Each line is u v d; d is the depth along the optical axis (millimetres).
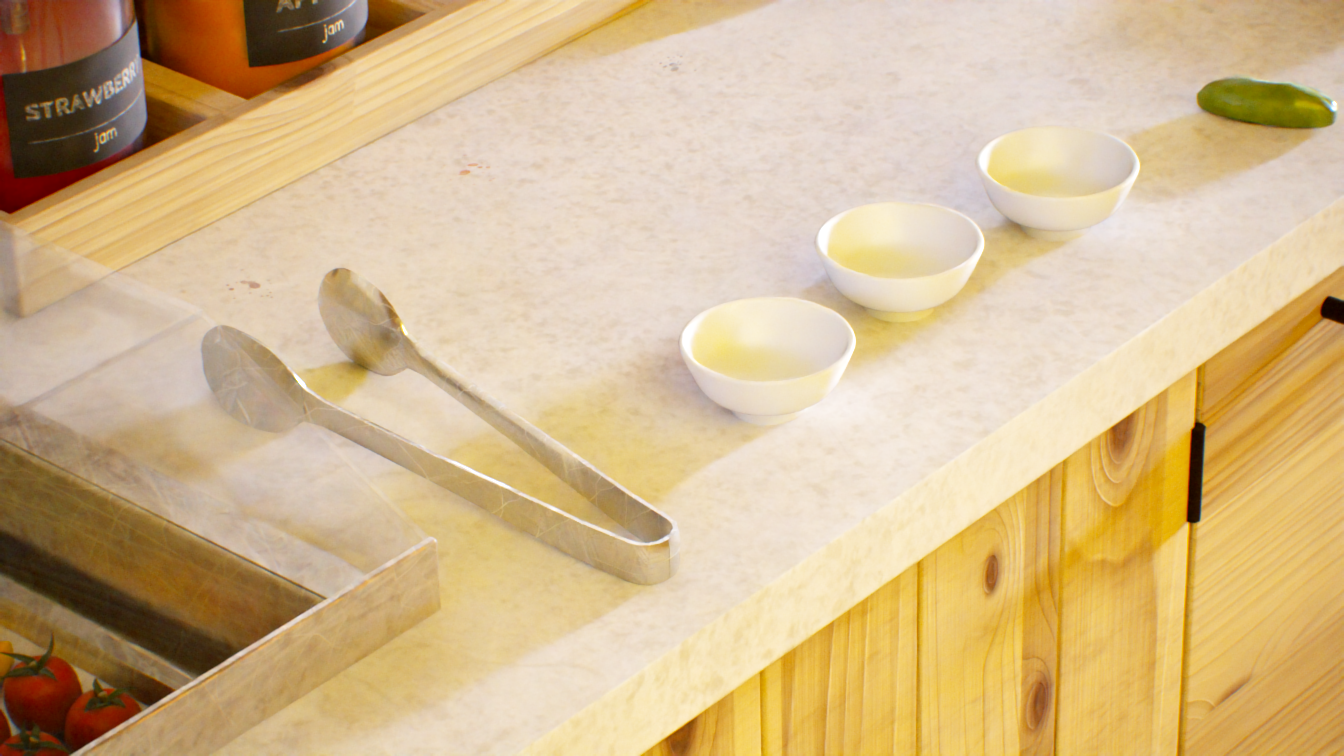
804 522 1487
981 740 1699
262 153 1722
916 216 1647
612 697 1395
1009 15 1881
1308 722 1955
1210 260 1661
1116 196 1658
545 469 1526
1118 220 1695
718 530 1484
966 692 1675
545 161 1758
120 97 1669
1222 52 1839
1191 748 1862
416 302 1647
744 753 1552
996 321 1620
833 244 1634
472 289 1655
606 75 1835
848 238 1642
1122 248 1672
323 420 1529
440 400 1575
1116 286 1643
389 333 1566
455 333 1623
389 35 1774
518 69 1843
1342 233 1721
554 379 1587
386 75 1770
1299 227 1688
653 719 1420
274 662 1368
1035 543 1679
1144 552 1760
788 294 1644
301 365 1602
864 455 1529
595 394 1576
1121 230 1687
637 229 1699
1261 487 1829
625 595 1446
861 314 1628
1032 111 1790
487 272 1668
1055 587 1706
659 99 1811
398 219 1713
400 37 1772
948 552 1625
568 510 1499
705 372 1528
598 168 1751
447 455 1537
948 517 1537
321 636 1383
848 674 1594
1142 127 1773
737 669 1453
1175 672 1822
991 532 1647
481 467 1529
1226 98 1770
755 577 1455
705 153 1761
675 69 1838
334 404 1522
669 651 1414
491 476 1523
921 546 1528
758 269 1664
